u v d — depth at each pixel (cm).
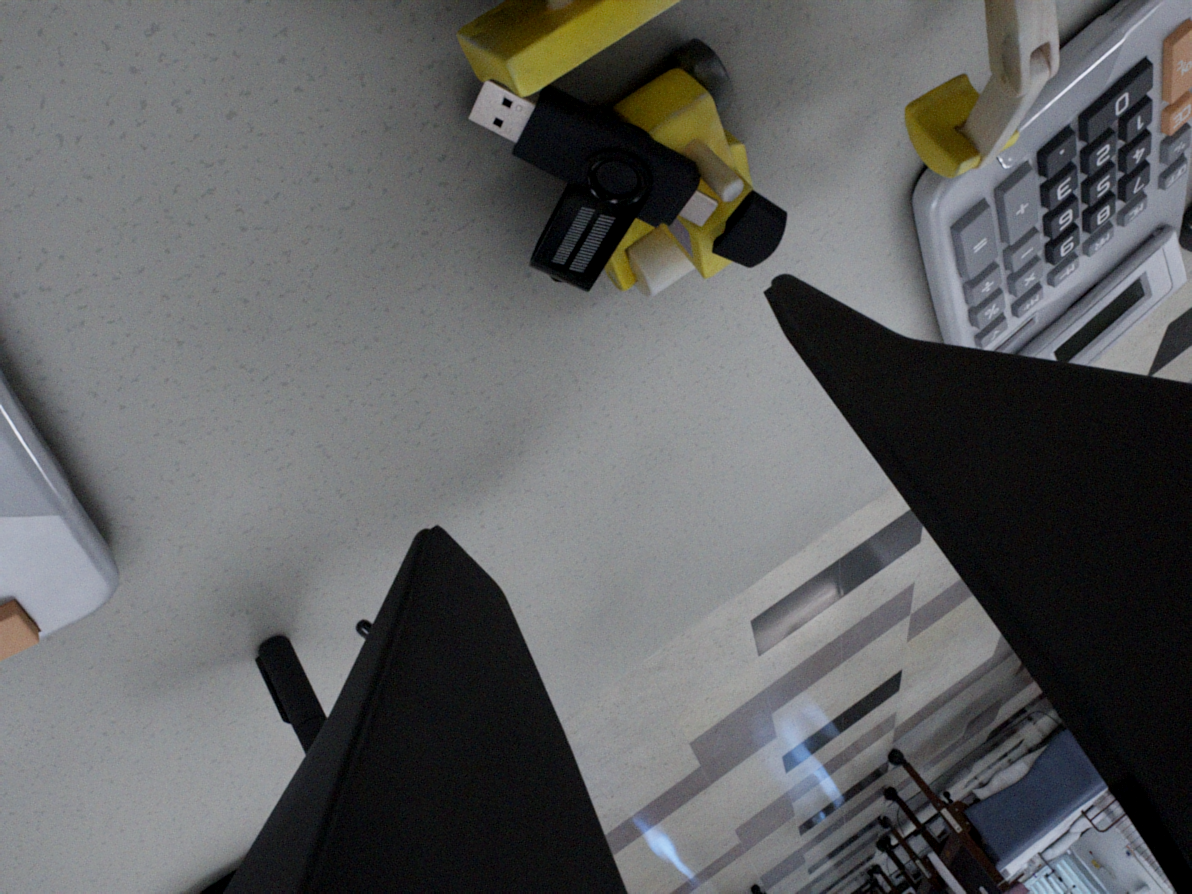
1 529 22.0
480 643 10.4
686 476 40.3
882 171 33.1
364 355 26.2
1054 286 43.1
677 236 25.5
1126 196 40.7
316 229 22.7
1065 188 37.3
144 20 17.5
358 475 29.4
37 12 16.2
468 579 11.0
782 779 439.2
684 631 51.7
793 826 531.8
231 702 33.9
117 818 35.0
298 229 22.5
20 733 29.0
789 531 50.0
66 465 23.4
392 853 7.7
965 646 453.7
